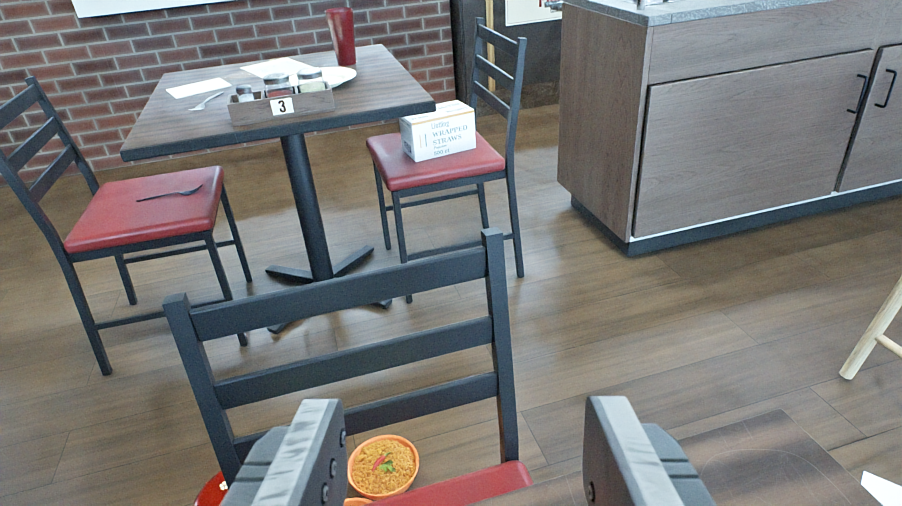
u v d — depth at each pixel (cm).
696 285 195.8
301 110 143.1
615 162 198.3
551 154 300.5
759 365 162.1
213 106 156.5
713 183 198.5
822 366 160.1
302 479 8.7
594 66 198.7
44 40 289.9
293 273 212.9
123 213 166.8
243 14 308.9
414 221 249.0
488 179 185.5
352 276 69.0
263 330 191.9
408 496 81.1
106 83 306.8
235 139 137.7
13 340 197.1
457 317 190.3
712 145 190.2
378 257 225.9
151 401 167.3
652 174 189.2
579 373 164.5
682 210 200.6
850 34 186.3
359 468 135.8
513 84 170.9
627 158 190.3
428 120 178.6
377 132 348.3
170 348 187.3
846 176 215.0
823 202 228.7
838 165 211.0
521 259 202.7
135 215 165.1
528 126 338.3
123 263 201.1
